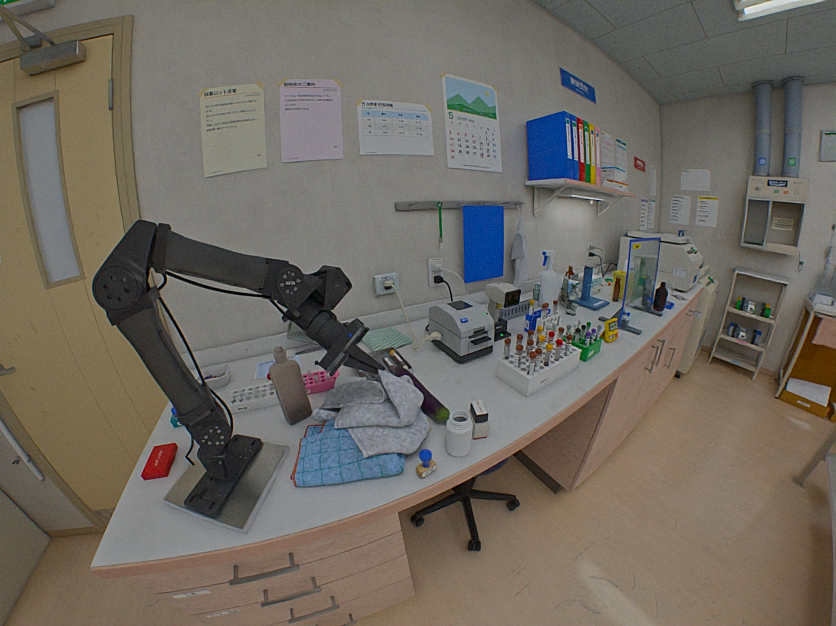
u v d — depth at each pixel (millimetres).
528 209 1245
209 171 653
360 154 849
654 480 933
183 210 649
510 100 1038
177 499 306
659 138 1862
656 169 1924
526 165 1172
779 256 1155
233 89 605
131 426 680
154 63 461
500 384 655
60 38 273
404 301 1080
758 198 1132
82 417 574
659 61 1137
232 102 619
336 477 395
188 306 727
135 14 369
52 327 484
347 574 431
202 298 745
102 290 204
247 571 315
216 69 559
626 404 913
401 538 460
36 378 465
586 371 653
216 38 520
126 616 392
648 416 1354
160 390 719
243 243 767
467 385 665
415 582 734
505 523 944
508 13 894
